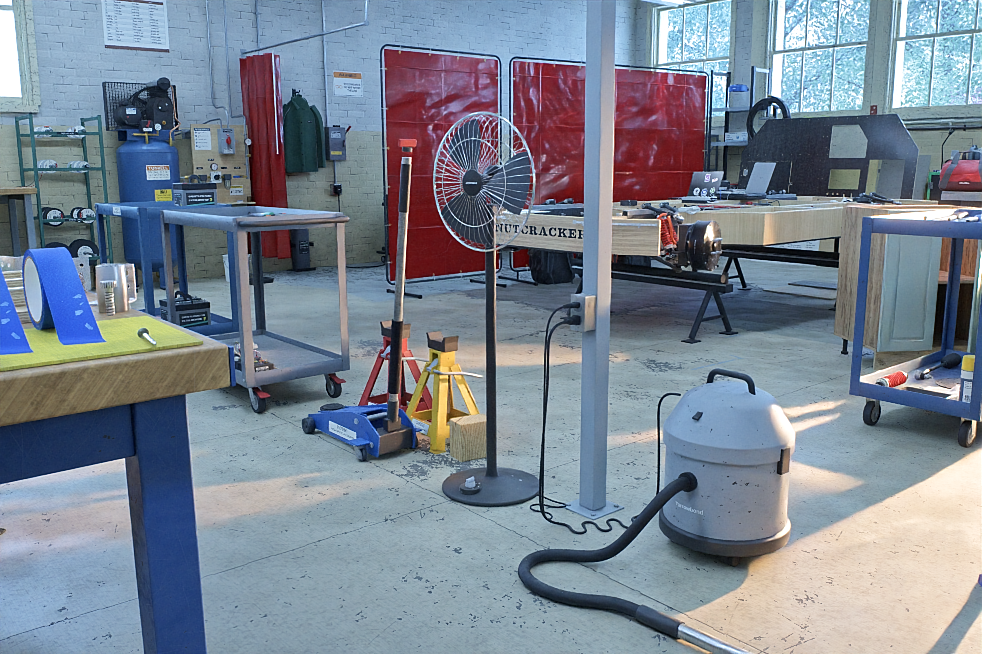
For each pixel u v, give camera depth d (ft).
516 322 18.796
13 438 2.096
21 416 1.996
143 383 2.171
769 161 30.074
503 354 15.646
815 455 10.137
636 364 14.806
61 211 22.449
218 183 25.556
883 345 14.162
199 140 24.998
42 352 2.173
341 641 6.231
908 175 26.395
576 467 9.802
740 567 7.337
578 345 16.382
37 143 23.125
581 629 6.378
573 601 6.674
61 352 2.172
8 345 2.210
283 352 13.326
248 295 11.547
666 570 7.297
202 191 15.064
